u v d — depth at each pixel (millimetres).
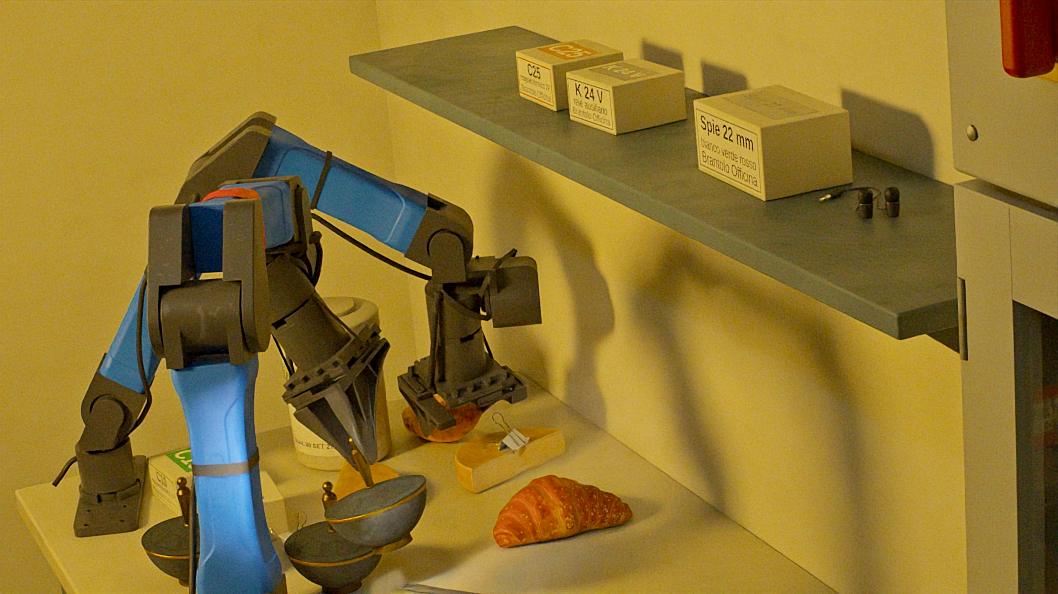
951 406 1849
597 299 2494
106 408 2416
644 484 2392
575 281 2541
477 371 2449
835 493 2070
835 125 1788
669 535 2263
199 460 1848
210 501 1851
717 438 2282
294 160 2352
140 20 2852
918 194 1761
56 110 2836
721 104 1847
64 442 2947
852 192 1784
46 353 2908
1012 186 1112
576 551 2249
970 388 1188
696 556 2209
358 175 2370
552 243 2580
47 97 2827
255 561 1856
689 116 2066
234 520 1851
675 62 2192
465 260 2381
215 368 1831
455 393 2429
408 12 2865
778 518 2190
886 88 1840
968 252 1163
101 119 2863
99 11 2828
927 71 1777
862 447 2005
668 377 2362
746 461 2231
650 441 2440
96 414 2417
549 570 2213
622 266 2412
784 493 2167
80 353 2927
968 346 1181
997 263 1139
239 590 1861
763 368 2154
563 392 2645
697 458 2337
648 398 2421
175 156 2915
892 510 1977
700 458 2330
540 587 2178
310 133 2982
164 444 3004
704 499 2341
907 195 1761
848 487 2044
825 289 1588
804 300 2050
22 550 2958
